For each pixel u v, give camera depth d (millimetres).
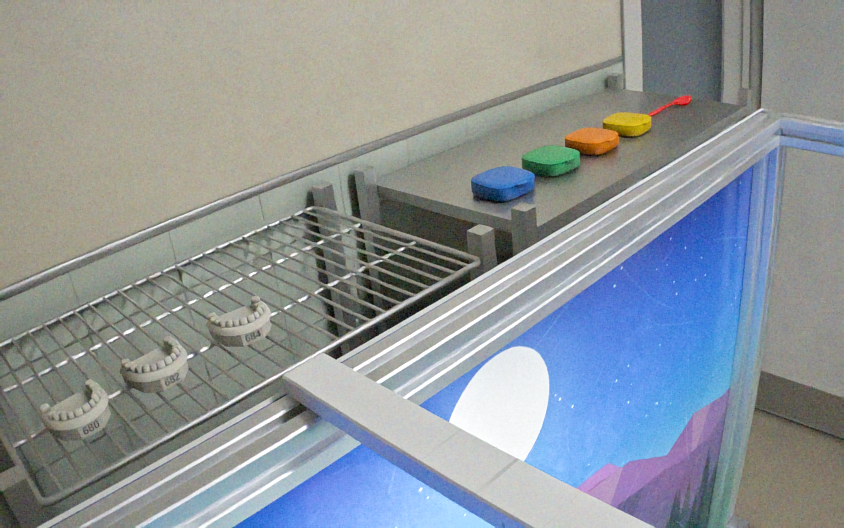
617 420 848
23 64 735
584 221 673
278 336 1104
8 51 718
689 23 2596
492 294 577
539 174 1085
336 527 532
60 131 789
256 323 719
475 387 617
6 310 783
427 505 610
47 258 812
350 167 1130
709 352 1033
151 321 799
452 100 1263
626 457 900
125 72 831
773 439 2620
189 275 899
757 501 2340
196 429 1029
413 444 384
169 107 887
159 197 908
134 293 909
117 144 848
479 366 613
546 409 715
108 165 845
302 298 813
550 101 1469
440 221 1312
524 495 339
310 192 1085
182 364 666
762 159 975
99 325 881
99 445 914
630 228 668
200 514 399
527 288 567
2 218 759
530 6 1356
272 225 1027
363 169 1111
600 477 857
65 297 838
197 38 891
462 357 530
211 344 737
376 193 1132
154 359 678
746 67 2372
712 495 1267
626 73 1650
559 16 1430
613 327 777
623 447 884
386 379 474
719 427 1176
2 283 775
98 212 850
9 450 579
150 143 880
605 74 1599
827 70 2117
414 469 377
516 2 1324
